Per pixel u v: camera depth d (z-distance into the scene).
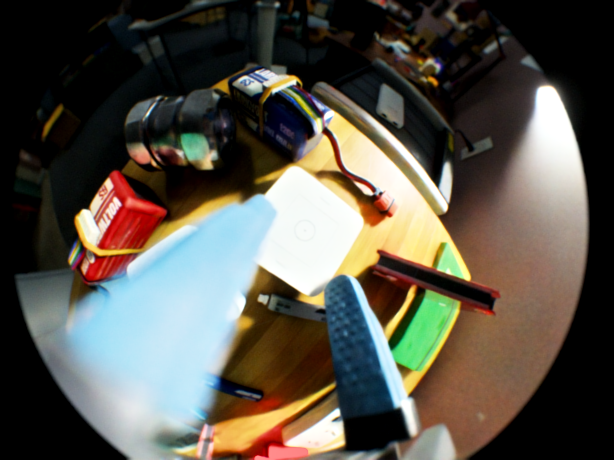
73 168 0.515
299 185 0.087
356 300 0.053
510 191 0.131
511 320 0.063
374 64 0.249
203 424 0.059
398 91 0.269
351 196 0.111
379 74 0.263
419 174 0.192
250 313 0.088
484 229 0.172
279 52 1.140
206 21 0.879
